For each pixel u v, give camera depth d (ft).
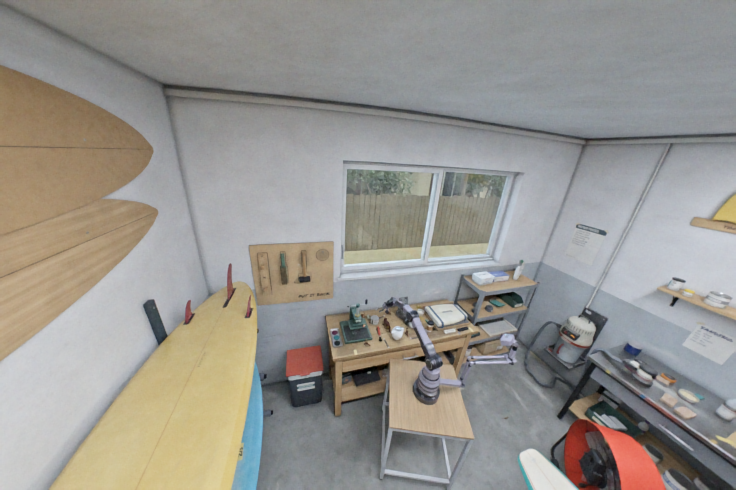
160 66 3.309
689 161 5.576
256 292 6.513
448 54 2.526
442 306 7.922
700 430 4.506
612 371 5.877
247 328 4.089
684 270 5.743
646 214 6.409
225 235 5.731
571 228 8.402
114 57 2.996
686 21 1.609
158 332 3.791
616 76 2.663
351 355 6.059
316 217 6.212
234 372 3.209
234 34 2.323
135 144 3.442
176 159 4.748
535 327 9.939
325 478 5.655
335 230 6.504
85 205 2.599
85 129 2.596
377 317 7.327
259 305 6.698
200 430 2.478
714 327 5.296
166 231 4.313
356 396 7.132
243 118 4.904
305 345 7.794
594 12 1.626
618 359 6.094
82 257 2.537
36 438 1.995
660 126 4.932
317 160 5.667
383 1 1.716
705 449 4.433
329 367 8.194
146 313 3.614
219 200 5.390
